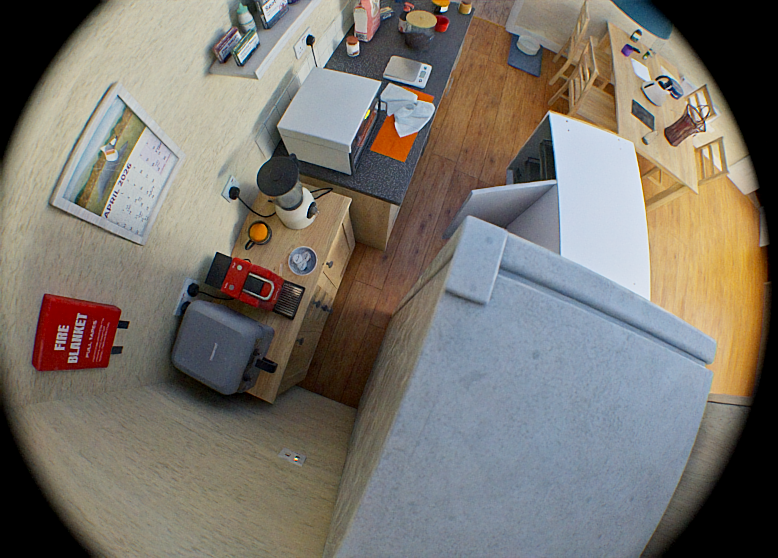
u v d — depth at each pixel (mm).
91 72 420
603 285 444
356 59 1547
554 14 2192
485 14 2701
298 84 1384
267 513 667
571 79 2108
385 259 2329
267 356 1394
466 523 393
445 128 2473
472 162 2435
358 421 1286
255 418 1296
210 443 897
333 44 1506
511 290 438
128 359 911
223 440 962
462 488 401
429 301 521
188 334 1091
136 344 943
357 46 1483
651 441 404
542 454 407
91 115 483
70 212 514
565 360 425
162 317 1068
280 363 1391
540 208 1706
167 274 1028
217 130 997
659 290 2313
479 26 2666
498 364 425
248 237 1463
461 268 429
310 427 1472
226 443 951
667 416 410
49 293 525
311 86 1221
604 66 2130
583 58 1815
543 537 386
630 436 407
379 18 1526
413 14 1375
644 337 445
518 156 2092
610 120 2038
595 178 1506
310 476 971
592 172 1510
